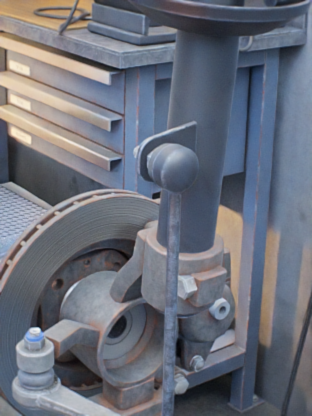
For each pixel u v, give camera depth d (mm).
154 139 675
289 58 1855
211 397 2159
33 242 838
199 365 968
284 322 2038
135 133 1653
